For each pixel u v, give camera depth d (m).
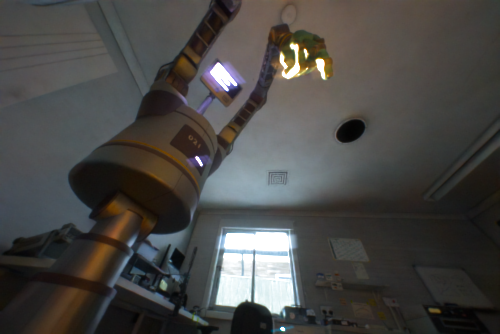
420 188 2.404
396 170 2.230
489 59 1.380
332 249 2.540
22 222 0.898
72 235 0.861
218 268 2.592
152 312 1.429
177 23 1.416
